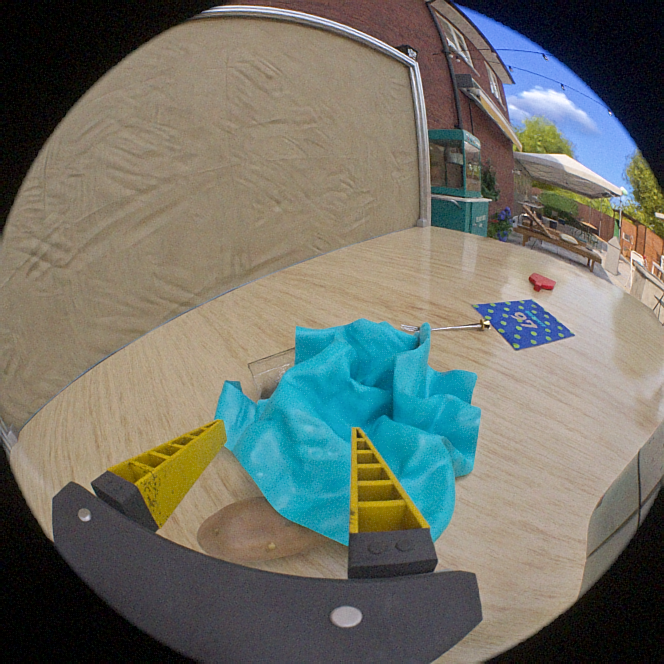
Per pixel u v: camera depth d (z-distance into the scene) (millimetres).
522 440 220
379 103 691
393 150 852
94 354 389
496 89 3044
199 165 430
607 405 212
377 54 543
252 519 142
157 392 326
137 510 53
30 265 182
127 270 402
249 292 601
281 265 710
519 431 231
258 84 396
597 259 2635
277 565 147
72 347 335
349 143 694
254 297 572
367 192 849
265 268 674
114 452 224
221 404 250
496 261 706
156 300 483
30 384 225
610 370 263
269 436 184
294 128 546
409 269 648
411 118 848
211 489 206
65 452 194
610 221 7289
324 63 461
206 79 298
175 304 526
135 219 375
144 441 248
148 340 459
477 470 205
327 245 808
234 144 459
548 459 190
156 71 182
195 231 496
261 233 624
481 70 2142
